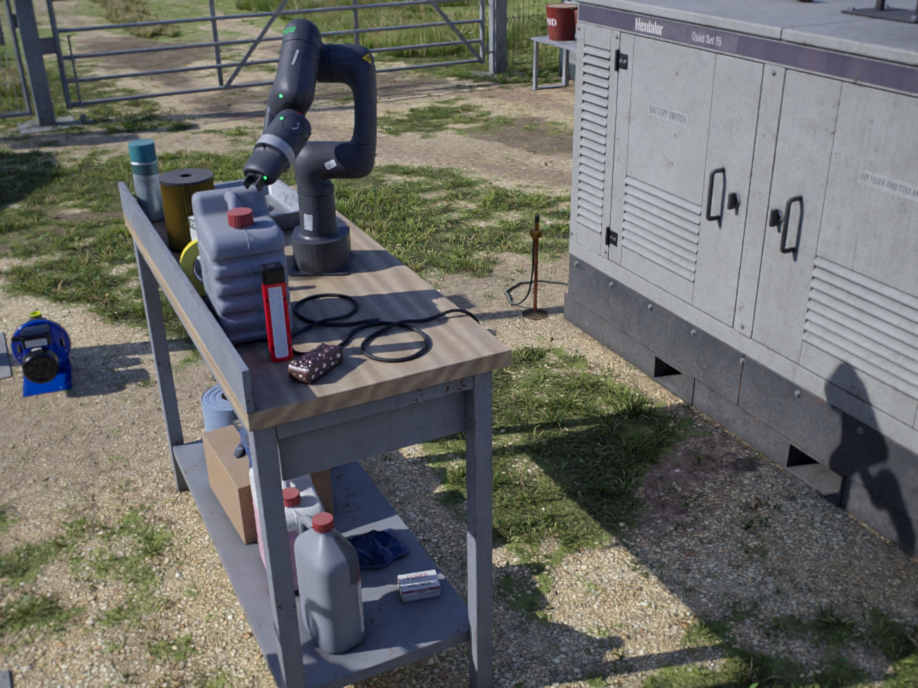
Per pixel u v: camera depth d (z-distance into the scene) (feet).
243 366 5.123
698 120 9.643
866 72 7.708
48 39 22.855
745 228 9.368
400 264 7.130
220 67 24.807
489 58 28.438
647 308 11.120
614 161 11.085
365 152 6.614
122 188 8.068
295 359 5.766
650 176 10.541
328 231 6.902
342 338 6.016
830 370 8.759
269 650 6.777
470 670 7.060
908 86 7.388
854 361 8.477
